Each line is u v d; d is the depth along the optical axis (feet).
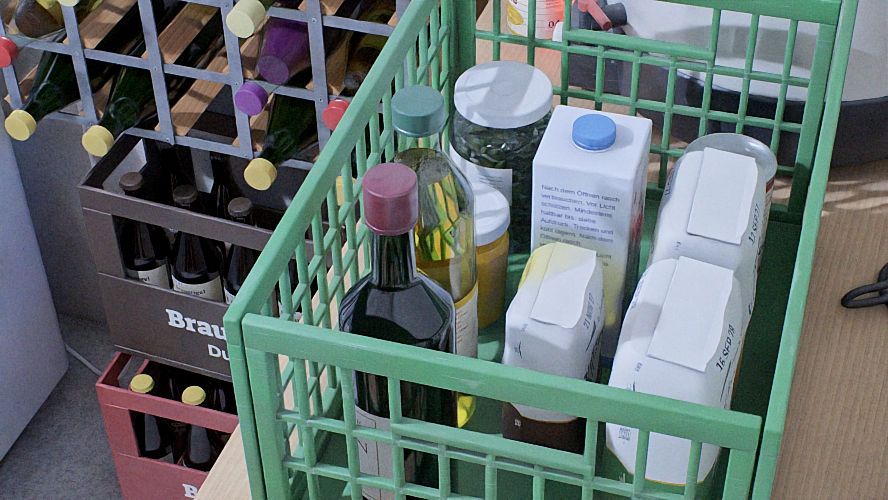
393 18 5.194
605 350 3.780
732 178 3.504
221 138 6.933
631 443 3.218
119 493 7.225
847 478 3.576
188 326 6.392
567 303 3.314
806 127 3.979
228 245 6.543
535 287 3.359
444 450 2.968
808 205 3.122
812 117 3.954
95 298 8.009
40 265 7.216
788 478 3.580
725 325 3.147
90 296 8.013
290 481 3.427
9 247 6.913
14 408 7.251
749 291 3.461
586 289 3.356
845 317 3.994
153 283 6.438
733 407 3.713
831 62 4.094
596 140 3.451
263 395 3.016
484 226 3.711
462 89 3.920
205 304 6.257
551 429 3.462
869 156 4.356
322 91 5.480
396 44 3.614
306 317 3.357
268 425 3.075
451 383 2.824
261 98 5.281
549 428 3.462
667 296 3.193
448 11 4.038
